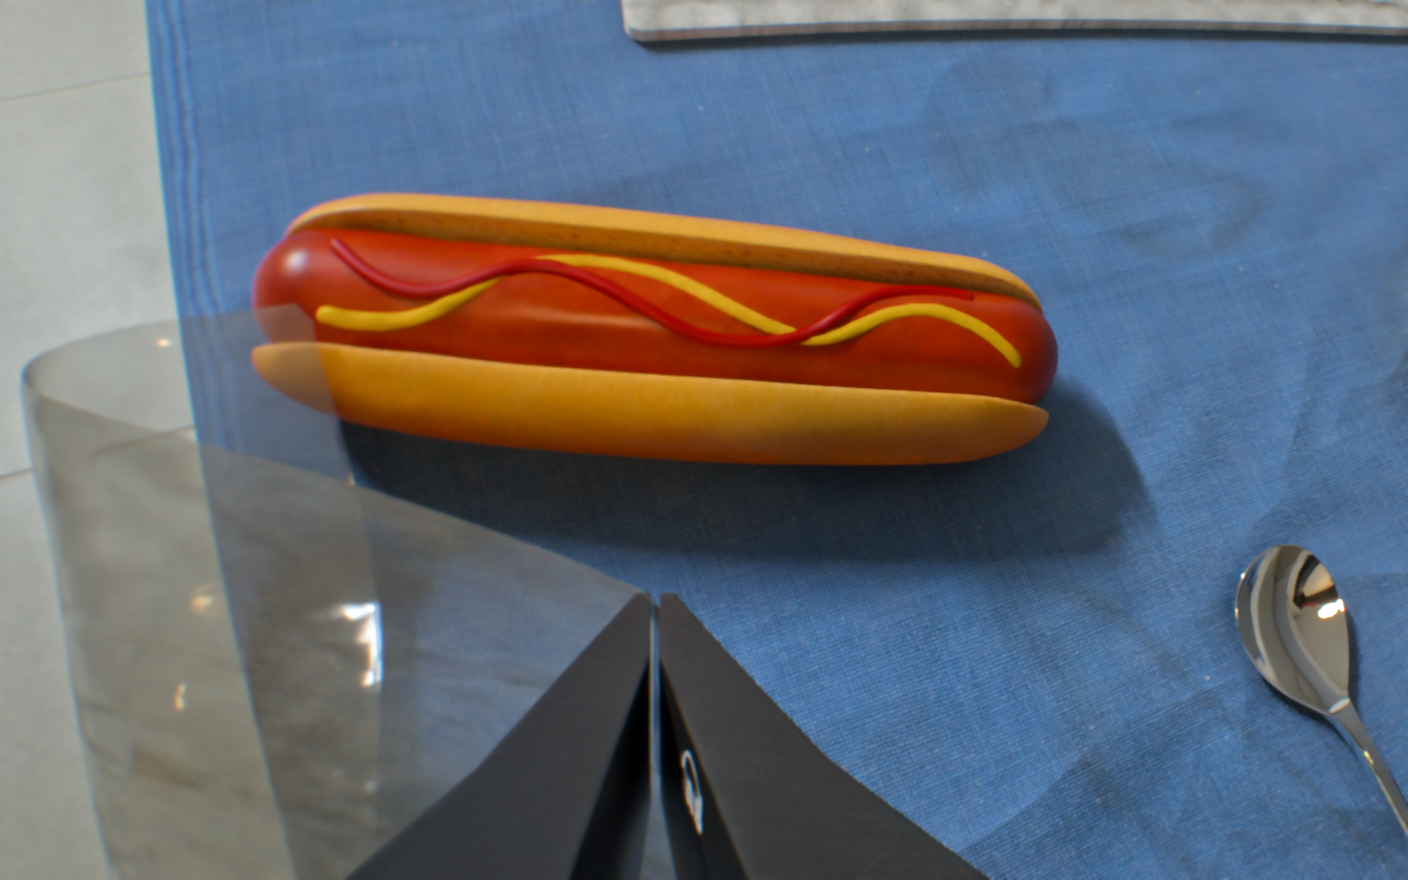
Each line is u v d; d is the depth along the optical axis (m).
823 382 0.200
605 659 0.096
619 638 0.101
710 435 0.187
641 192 0.228
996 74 0.276
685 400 0.184
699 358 0.190
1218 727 0.225
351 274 0.169
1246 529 0.247
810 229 0.239
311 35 0.212
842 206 0.244
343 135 0.207
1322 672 0.236
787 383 0.198
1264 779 0.224
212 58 0.203
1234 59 0.309
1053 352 0.216
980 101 0.270
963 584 0.219
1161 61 0.298
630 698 0.090
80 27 1.025
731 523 0.207
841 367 0.199
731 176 0.237
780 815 0.077
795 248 0.201
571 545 0.194
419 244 0.177
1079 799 0.209
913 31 0.272
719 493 0.208
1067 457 0.239
